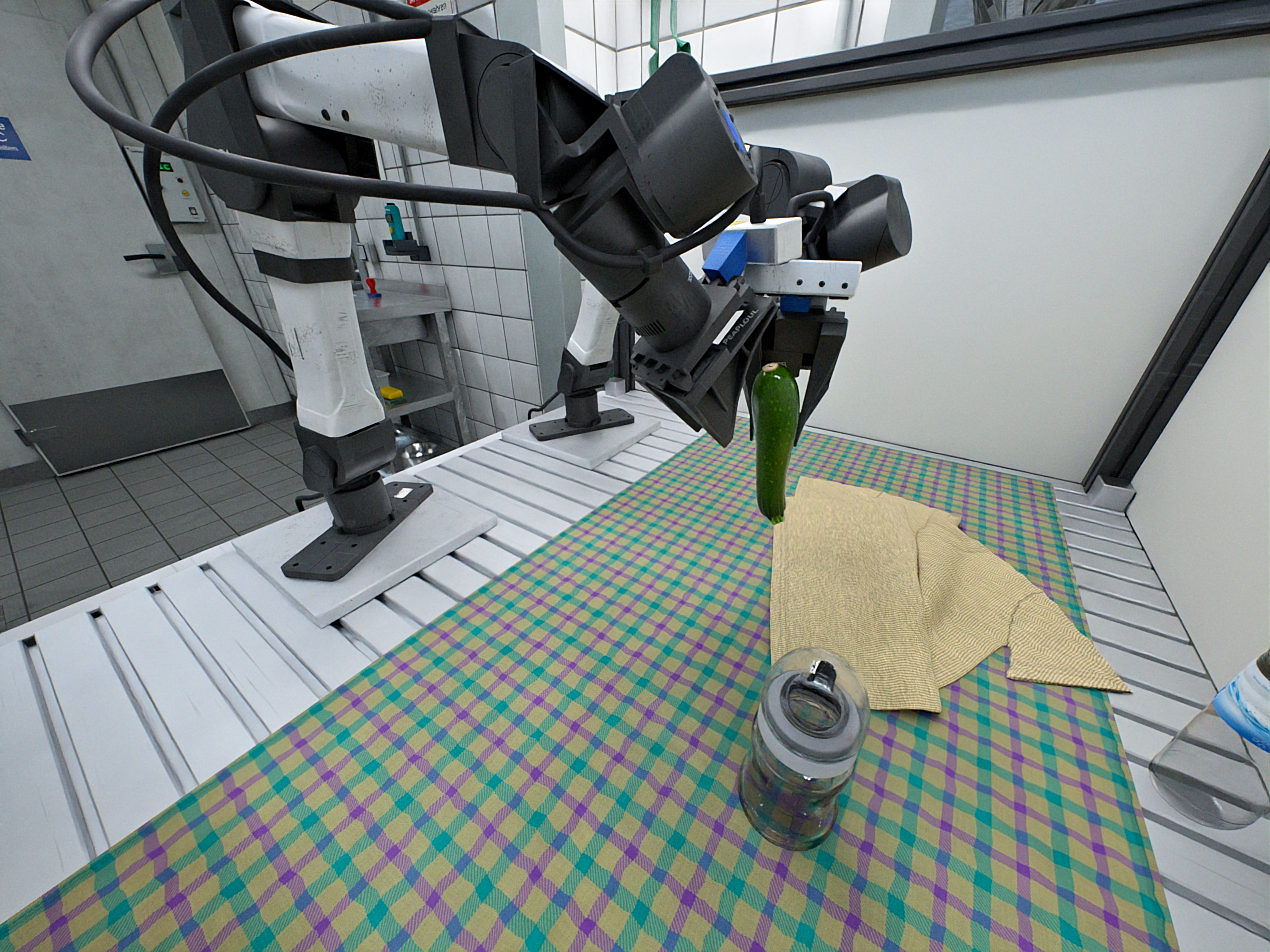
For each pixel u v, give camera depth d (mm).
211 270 2682
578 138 259
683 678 390
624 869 272
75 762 336
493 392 1759
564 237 248
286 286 382
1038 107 570
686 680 388
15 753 330
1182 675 395
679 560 532
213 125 306
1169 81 507
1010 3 1832
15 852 276
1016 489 686
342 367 428
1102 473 656
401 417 2185
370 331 1555
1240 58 476
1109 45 497
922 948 241
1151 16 479
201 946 240
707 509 631
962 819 296
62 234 2161
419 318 1681
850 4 723
